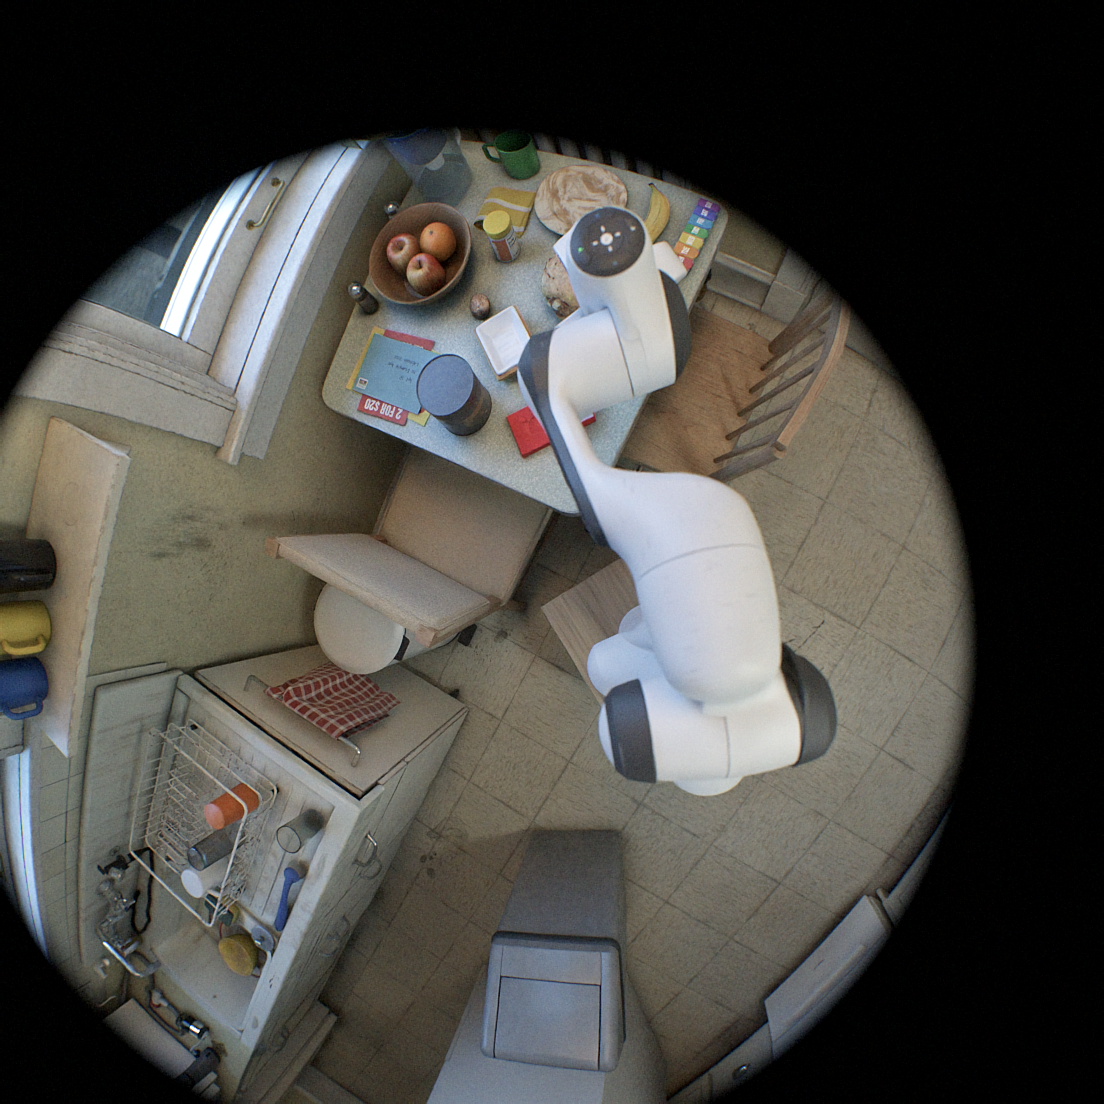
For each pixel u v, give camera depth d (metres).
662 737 0.395
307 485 1.216
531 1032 1.017
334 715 1.123
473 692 1.807
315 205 0.754
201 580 1.048
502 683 1.762
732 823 1.548
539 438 0.866
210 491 0.946
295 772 0.983
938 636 1.241
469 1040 1.556
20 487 0.594
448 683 1.837
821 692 0.354
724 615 0.321
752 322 1.305
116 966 1.366
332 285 0.927
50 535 0.602
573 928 1.198
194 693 1.056
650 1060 1.582
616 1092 1.198
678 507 0.348
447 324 0.907
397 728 1.328
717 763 0.384
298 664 1.415
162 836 1.210
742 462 0.788
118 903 1.120
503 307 0.865
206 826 1.100
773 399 1.325
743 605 0.318
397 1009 2.193
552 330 0.444
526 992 1.083
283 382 0.944
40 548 0.578
